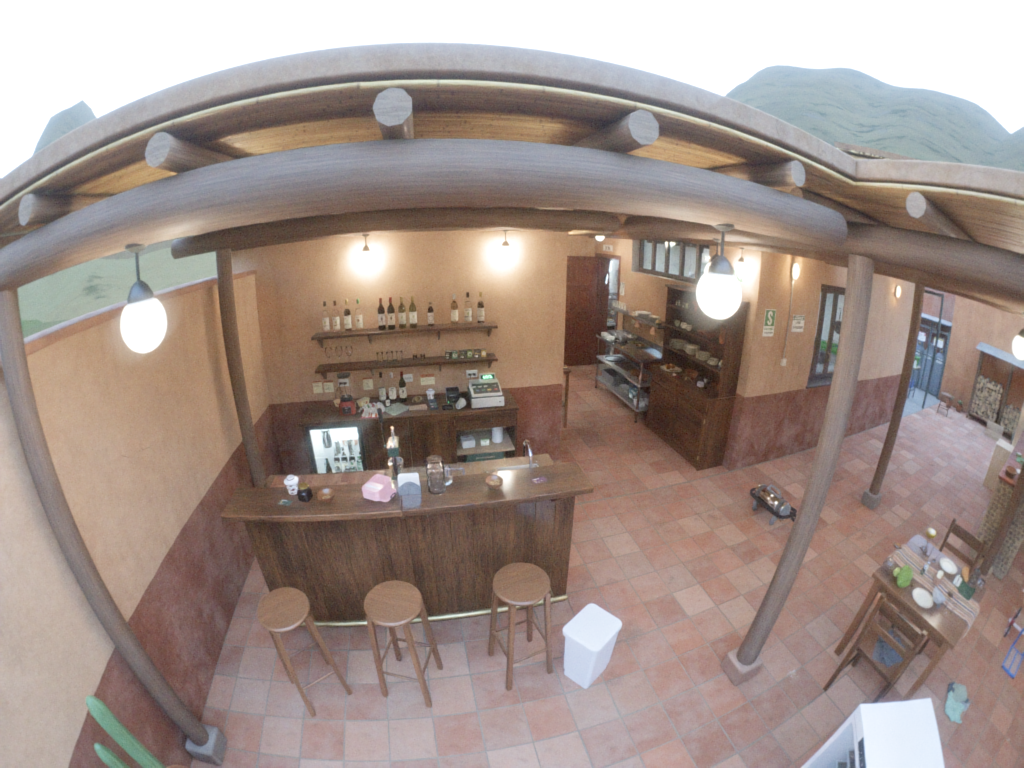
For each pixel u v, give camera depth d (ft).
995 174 1.607
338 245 12.189
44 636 1.895
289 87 2.233
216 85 1.987
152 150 1.965
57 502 2.597
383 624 5.919
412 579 8.303
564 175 2.991
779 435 15.518
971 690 3.451
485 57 2.454
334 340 13.043
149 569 4.982
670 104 2.873
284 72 2.126
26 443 2.202
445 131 3.815
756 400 14.503
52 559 2.553
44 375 2.898
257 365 11.997
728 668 6.903
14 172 1.315
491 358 13.844
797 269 12.968
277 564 7.442
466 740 6.007
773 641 7.516
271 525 7.166
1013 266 1.875
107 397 4.480
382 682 6.592
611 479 15.029
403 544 7.985
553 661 7.867
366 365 13.021
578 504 13.602
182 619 5.619
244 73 2.030
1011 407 13.811
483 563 8.593
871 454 15.376
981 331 17.165
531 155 2.906
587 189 3.088
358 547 7.767
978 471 11.899
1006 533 5.388
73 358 3.587
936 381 22.476
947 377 21.035
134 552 4.647
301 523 7.314
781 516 11.205
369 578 8.051
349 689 6.611
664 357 18.320
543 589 6.843
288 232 8.671
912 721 2.585
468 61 2.438
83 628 2.771
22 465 2.296
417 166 2.714
